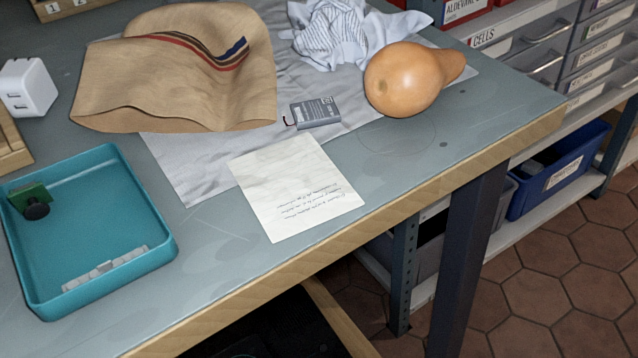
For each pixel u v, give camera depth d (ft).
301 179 1.377
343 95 1.637
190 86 1.587
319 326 3.509
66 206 1.347
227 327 3.544
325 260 1.282
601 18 3.272
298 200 1.322
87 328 1.092
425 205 1.418
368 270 4.394
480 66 1.719
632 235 4.812
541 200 4.656
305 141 1.485
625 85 3.858
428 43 1.839
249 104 1.543
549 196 4.723
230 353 3.389
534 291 4.443
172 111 1.508
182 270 1.186
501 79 1.658
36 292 1.148
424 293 4.110
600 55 3.559
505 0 2.669
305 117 1.519
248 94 1.579
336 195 1.327
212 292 1.138
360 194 1.327
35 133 1.590
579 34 3.230
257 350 3.393
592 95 3.842
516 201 4.367
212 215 1.304
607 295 4.378
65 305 1.090
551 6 2.752
